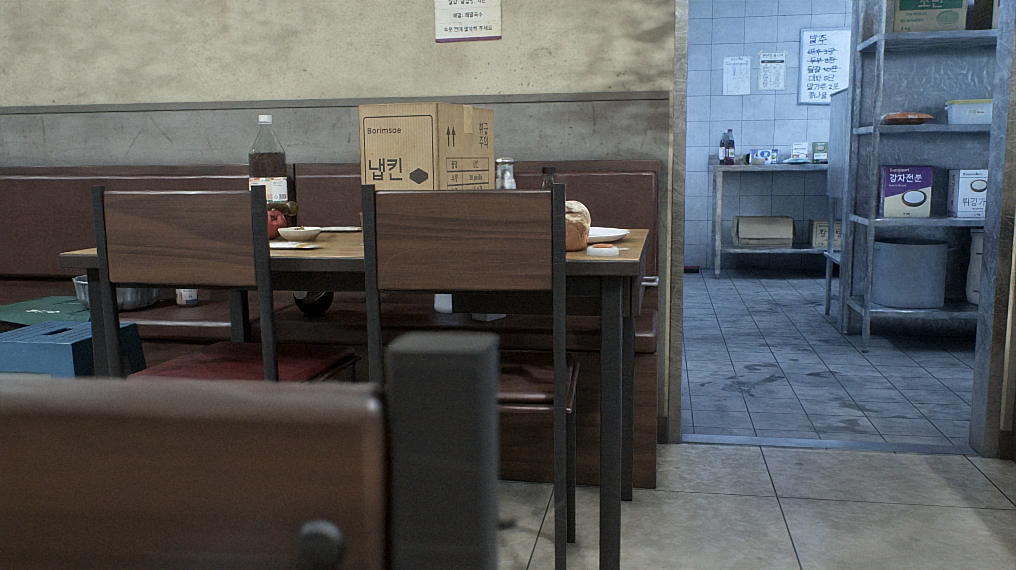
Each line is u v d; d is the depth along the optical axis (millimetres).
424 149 1817
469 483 188
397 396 188
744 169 6339
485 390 187
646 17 2590
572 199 2615
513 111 2697
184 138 2902
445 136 1834
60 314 2612
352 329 2440
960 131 3894
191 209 1672
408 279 1595
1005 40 2480
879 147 4292
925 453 2648
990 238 2570
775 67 6808
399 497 190
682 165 2632
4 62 2980
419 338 201
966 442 2746
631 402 2259
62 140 2982
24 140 3007
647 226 2587
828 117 6795
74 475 200
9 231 2967
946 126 3814
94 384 202
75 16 2909
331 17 2757
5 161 3032
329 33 2766
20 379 207
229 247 1665
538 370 1825
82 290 2645
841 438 2798
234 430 193
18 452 201
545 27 2646
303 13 2771
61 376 2107
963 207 3960
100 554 202
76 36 2919
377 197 1580
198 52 2852
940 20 3845
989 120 3888
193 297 2749
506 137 2713
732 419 3014
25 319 2600
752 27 6795
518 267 1567
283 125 2835
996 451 2595
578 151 2680
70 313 2655
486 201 1556
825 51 6720
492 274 1575
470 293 1693
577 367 1953
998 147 2520
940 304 4039
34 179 2921
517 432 2430
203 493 197
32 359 2119
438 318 2509
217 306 2761
